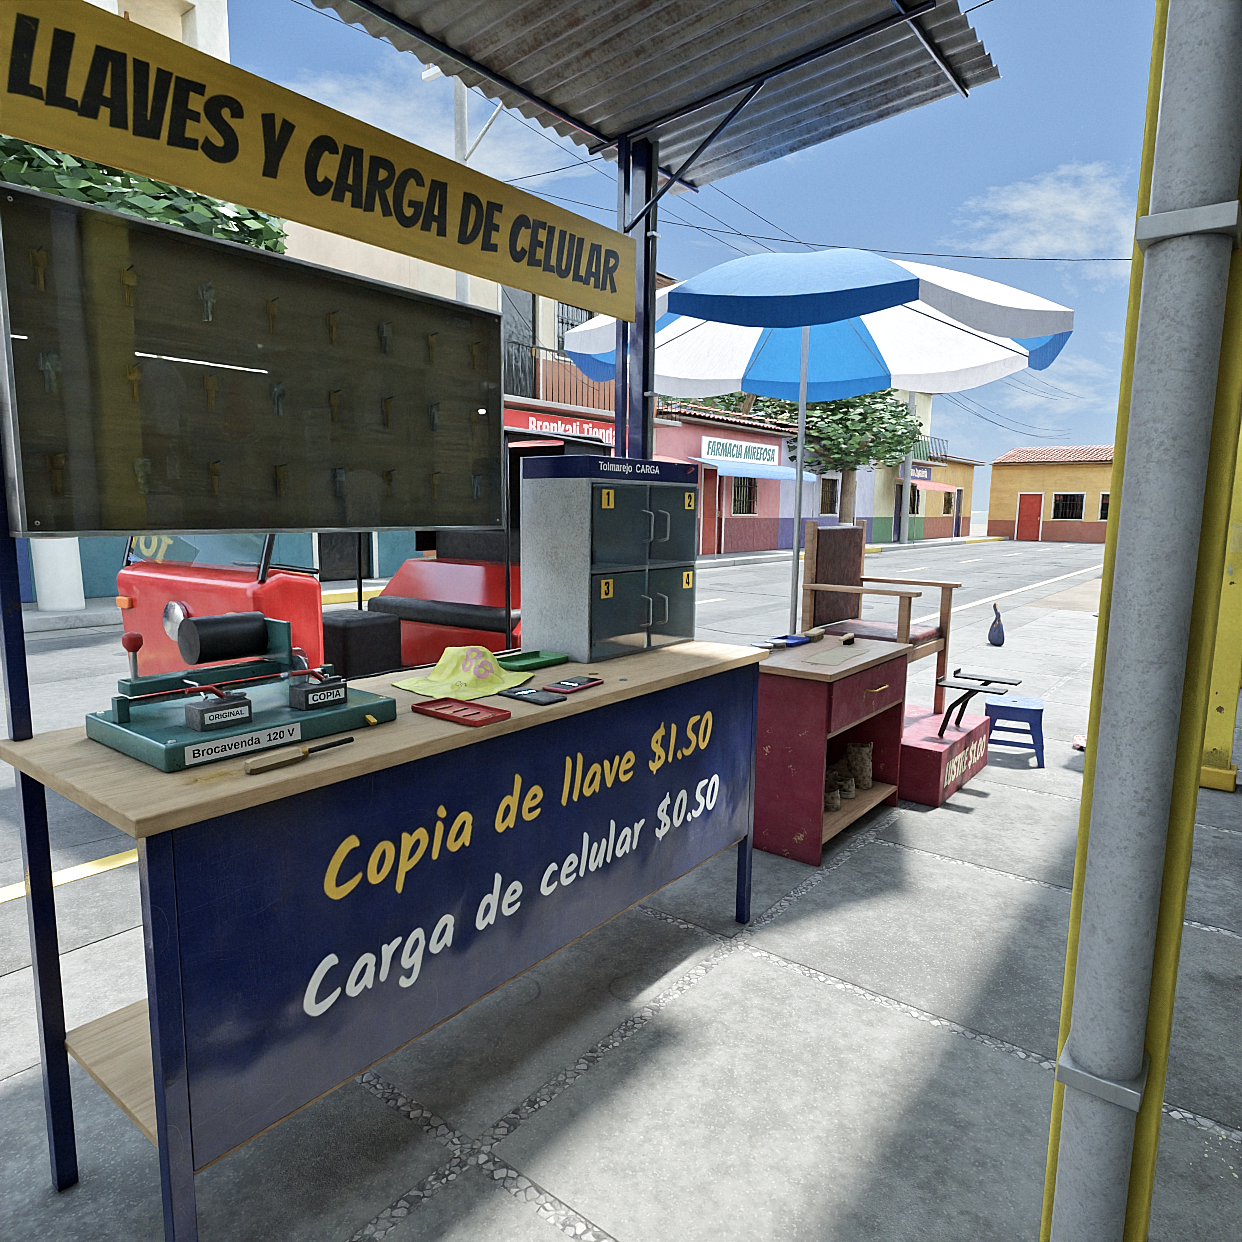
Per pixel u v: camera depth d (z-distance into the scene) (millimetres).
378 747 1458
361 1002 1467
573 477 2216
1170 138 881
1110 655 974
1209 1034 2098
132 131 1505
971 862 3105
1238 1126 1784
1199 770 1046
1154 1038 1050
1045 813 3620
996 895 2841
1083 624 9737
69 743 1457
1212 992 2283
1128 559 945
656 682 2063
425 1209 1546
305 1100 1394
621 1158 1674
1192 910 2753
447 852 1594
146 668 3756
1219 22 843
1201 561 970
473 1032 2066
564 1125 1761
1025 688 6171
